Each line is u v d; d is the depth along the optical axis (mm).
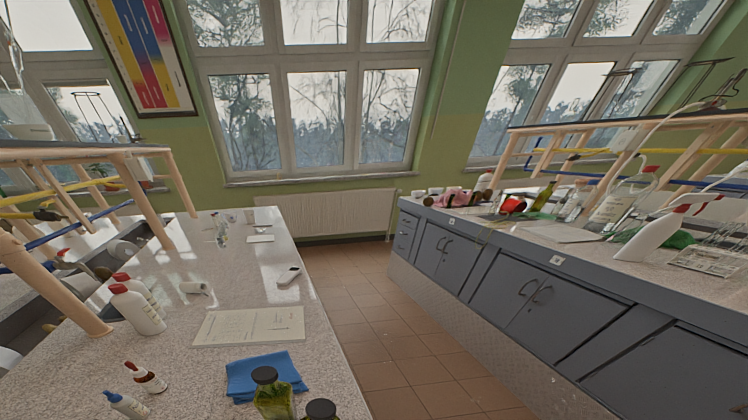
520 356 1406
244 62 2411
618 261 971
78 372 603
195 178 2949
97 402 528
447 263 1843
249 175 3133
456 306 1844
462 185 3415
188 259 1198
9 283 1058
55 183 1009
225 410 497
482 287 1569
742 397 722
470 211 1695
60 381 582
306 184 3153
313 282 2835
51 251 1269
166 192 3022
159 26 2077
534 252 1187
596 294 1010
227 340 677
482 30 2332
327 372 568
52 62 2262
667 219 846
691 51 2761
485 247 1485
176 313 803
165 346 669
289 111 2715
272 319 749
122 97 2474
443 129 2891
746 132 1251
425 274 2147
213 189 3062
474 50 2427
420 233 2095
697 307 752
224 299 864
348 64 2499
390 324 2126
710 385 774
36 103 2431
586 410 1131
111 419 492
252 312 786
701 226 1358
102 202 1770
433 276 2042
